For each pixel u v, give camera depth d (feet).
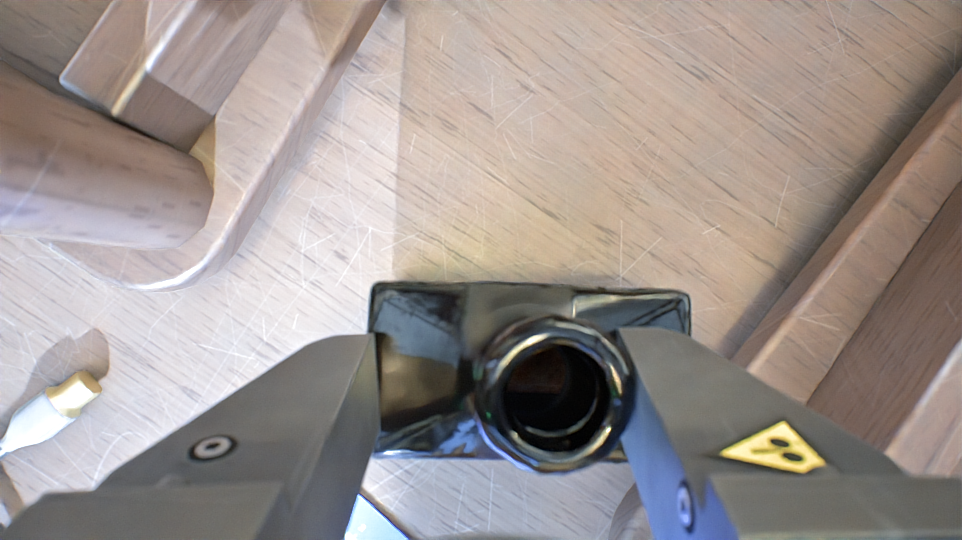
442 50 0.909
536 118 0.912
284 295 0.889
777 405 0.412
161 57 0.581
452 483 0.891
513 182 0.908
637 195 0.915
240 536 0.278
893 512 0.279
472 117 0.908
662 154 0.918
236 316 0.885
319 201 0.895
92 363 0.875
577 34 0.918
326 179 0.896
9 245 0.875
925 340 0.643
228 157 0.735
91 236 0.556
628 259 0.912
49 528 0.287
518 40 0.914
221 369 0.882
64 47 0.731
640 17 0.923
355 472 0.465
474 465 0.893
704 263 0.916
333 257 0.893
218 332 0.883
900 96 0.936
